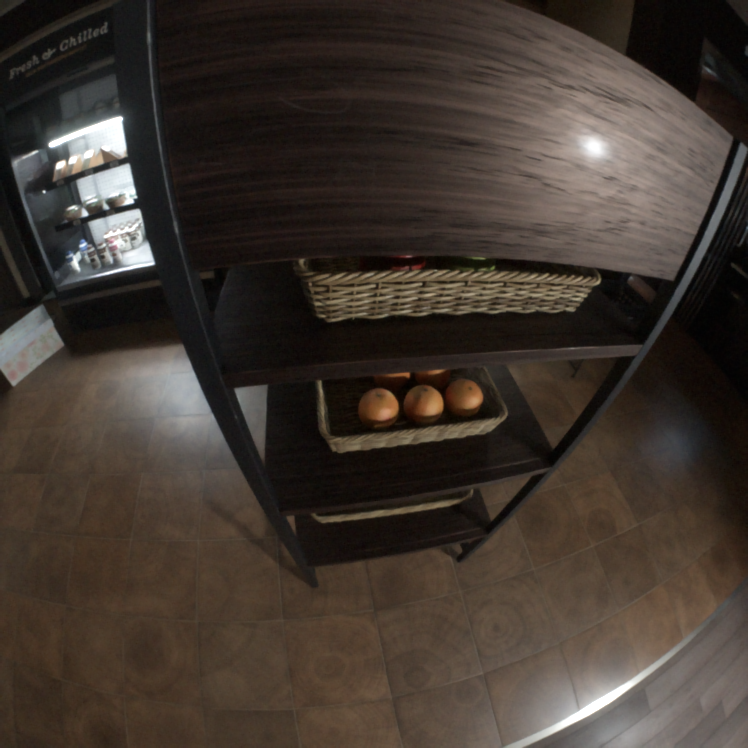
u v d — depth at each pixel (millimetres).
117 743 497
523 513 1298
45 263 1410
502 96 163
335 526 899
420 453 620
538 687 807
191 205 184
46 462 1204
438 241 243
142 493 1210
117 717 572
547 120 176
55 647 663
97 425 1409
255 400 1621
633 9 721
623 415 1717
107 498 1160
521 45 135
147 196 164
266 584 1045
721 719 483
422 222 229
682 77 848
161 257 197
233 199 190
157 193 165
